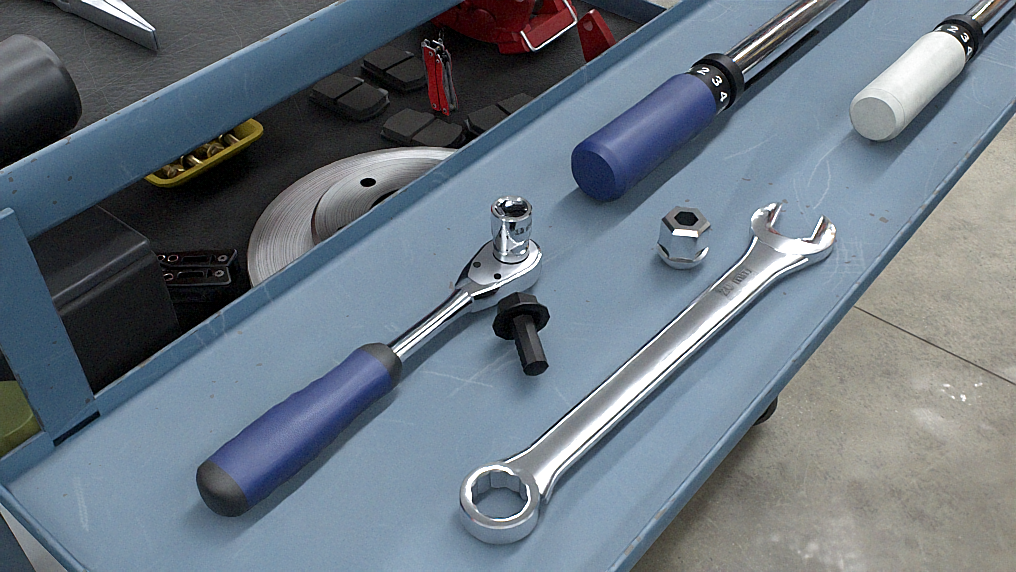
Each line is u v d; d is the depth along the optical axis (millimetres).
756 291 487
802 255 506
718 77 581
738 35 681
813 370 1537
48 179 373
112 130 386
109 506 407
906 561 1298
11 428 492
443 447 429
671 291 499
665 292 498
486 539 391
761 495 1372
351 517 403
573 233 531
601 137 527
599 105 619
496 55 1182
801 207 547
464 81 1141
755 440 1440
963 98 625
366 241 525
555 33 1187
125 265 646
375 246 523
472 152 568
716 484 1385
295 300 494
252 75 428
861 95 572
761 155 581
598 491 413
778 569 1290
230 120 429
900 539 1322
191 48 475
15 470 412
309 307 490
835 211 544
